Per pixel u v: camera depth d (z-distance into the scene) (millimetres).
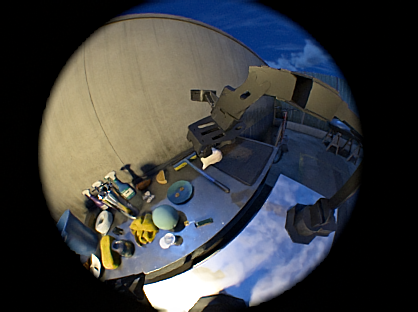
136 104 465
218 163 629
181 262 393
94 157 367
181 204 421
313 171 856
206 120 157
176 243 250
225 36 533
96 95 259
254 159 573
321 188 568
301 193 279
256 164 529
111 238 197
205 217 341
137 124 520
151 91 489
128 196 470
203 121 152
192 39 420
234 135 161
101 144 388
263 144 686
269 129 2599
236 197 390
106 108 342
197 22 299
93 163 367
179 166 660
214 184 493
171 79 531
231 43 626
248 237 237
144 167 651
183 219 348
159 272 289
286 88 57
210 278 124
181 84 593
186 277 132
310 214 141
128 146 525
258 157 579
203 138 132
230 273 129
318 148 1162
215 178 529
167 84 532
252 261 147
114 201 263
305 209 169
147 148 623
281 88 61
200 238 263
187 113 728
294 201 270
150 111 544
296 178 948
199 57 553
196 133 133
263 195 982
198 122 147
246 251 190
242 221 799
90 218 266
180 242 254
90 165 351
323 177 653
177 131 734
